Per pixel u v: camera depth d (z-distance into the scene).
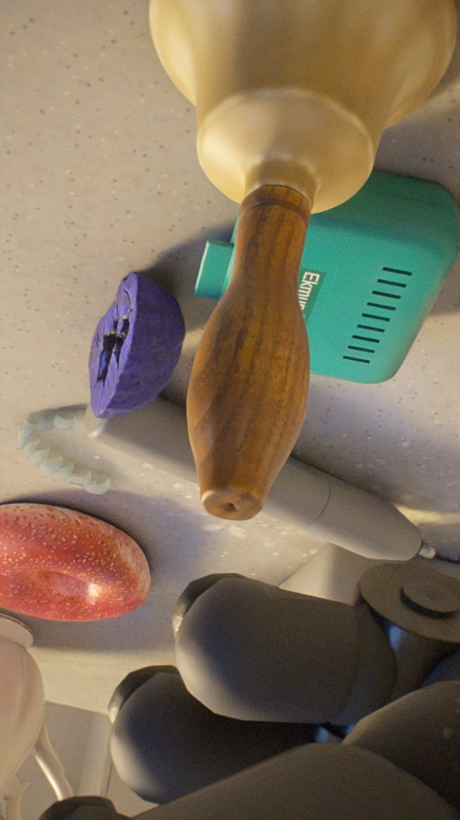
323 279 0.408
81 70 0.384
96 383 0.471
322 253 0.398
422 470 0.546
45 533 0.589
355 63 0.326
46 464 0.574
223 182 0.338
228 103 0.320
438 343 0.474
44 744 0.710
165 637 0.714
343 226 0.389
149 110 0.394
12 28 0.373
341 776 0.061
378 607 0.105
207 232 0.437
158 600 0.676
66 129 0.404
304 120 0.317
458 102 0.379
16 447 0.565
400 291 0.409
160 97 0.389
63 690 0.795
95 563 0.599
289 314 0.291
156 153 0.409
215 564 0.636
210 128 0.326
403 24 0.338
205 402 0.277
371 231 0.389
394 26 0.336
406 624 0.103
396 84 0.342
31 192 0.430
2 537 0.592
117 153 0.411
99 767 1.990
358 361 0.442
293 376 0.281
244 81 0.320
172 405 0.515
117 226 0.439
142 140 0.405
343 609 0.104
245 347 0.280
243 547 0.619
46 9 0.366
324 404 0.513
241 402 0.274
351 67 0.325
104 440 0.501
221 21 0.334
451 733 0.064
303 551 0.616
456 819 0.059
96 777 1.989
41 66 0.384
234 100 0.319
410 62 0.346
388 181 0.399
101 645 0.732
